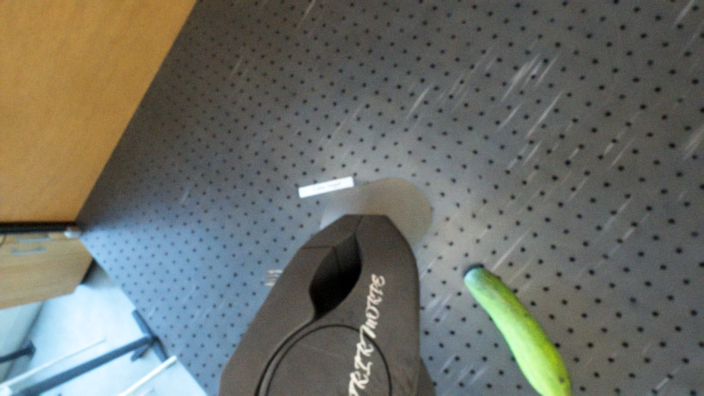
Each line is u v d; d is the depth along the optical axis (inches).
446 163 13.89
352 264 5.59
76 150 19.03
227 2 18.49
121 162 20.67
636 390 11.27
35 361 73.82
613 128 11.94
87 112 18.19
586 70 12.34
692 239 11.00
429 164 14.13
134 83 19.37
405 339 3.09
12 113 15.39
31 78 15.15
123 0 16.22
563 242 12.27
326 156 15.82
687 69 11.31
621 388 11.42
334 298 5.18
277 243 16.47
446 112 14.01
